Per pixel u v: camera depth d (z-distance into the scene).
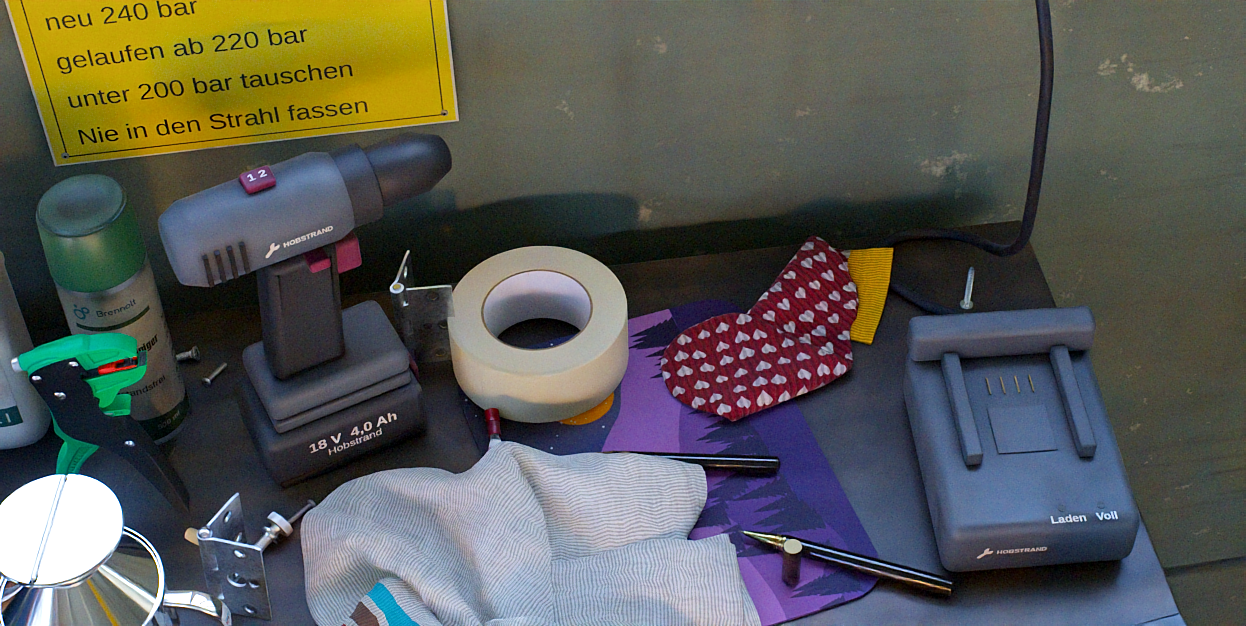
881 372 1.364
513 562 1.205
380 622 1.183
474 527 1.228
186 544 1.269
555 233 1.487
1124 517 1.204
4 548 1.037
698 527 1.267
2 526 1.048
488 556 1.211
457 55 1.348
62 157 1.356
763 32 1.371
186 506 1.282
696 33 1.363
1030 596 1.224
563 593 1.201
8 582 1.085
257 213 1.153
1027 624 1.208
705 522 1.270
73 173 1.375
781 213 1.505
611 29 1.350
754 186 1.480
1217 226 1.585
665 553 1.220
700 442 1.319
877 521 1.270
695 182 1.468
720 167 1.460
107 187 1.211
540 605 1.185
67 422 1.203
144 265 1.237
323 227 1.172
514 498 1.233
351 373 1.270
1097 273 1.607
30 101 1.323
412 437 1.329
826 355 1.352
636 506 1.240
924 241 1.458
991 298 1.413
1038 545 1.211
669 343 1.385
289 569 1.253
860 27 1.379
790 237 1.526
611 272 1.366
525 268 1.371
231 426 1.342
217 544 1.178
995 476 1.228
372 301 1.317
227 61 1.317
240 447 1.328
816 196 1.497
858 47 1.393
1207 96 1.476
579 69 1.372
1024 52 1.418
